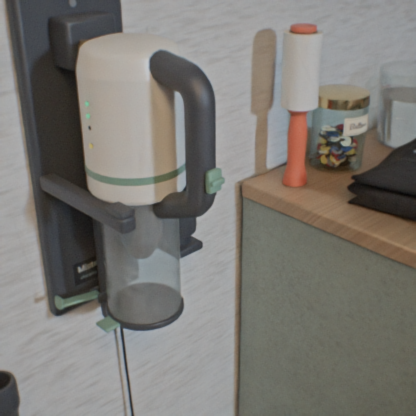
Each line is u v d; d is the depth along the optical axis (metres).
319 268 0.914
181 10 0.801
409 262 0.794
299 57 0.856
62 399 0.880
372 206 0.871
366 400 0.931
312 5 0.969
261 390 1.106
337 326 0.925
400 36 1.163
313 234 0.901
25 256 0.762
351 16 1.044
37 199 0.731
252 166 0.996
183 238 0.831
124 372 0.949
